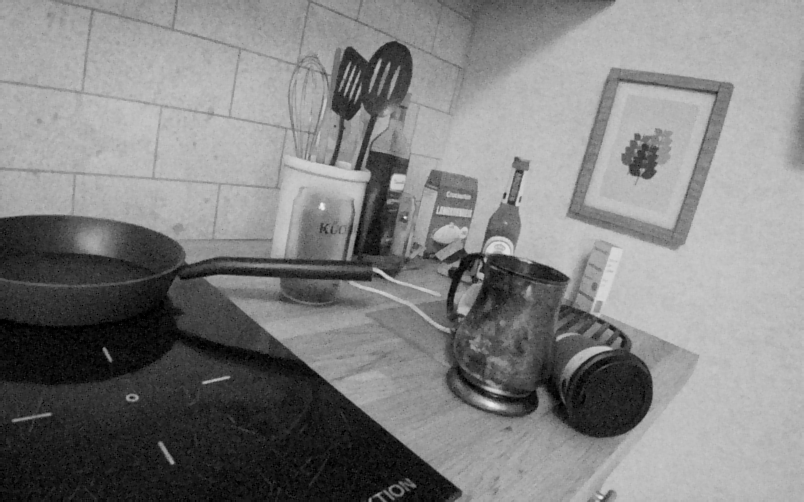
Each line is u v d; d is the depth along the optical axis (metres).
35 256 0.476
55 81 0.503
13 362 0.307
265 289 0.578
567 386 0.406
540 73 0.896
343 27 0.763
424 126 0.981
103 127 0.560
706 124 0.692
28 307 0.345
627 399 0.402
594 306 0.753
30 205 0.526
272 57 0.693
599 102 0.821
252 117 0.703
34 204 0.529
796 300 0.628
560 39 0.865
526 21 0.911
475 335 0.415
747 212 0.671
